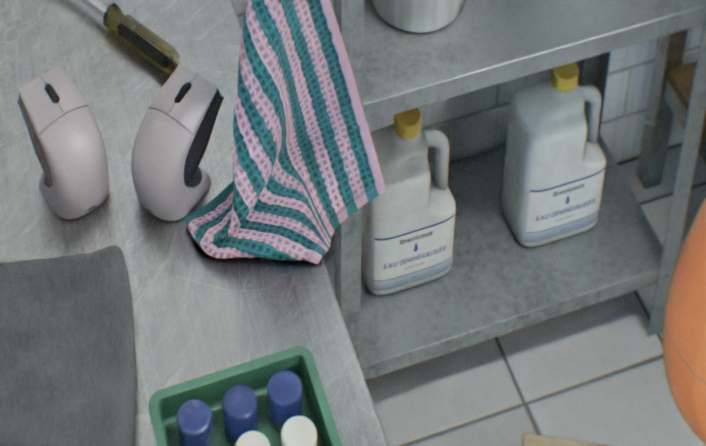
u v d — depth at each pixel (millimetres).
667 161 2696
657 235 2575
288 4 1261
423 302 2318
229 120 1461
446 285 2338
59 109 1360
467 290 2328
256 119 1285
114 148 1445
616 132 2651
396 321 2296
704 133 2383
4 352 1270
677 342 992
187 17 1576
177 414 1175
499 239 2397
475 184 2486
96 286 1293
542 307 2294
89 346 1260
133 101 1490
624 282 2322
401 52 1994
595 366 2390
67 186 1352
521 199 2329
